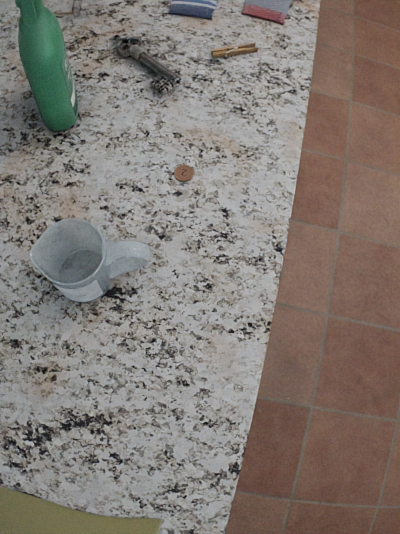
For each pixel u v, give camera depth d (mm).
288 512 1259
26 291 530
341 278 1531
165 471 470
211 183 593
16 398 486
